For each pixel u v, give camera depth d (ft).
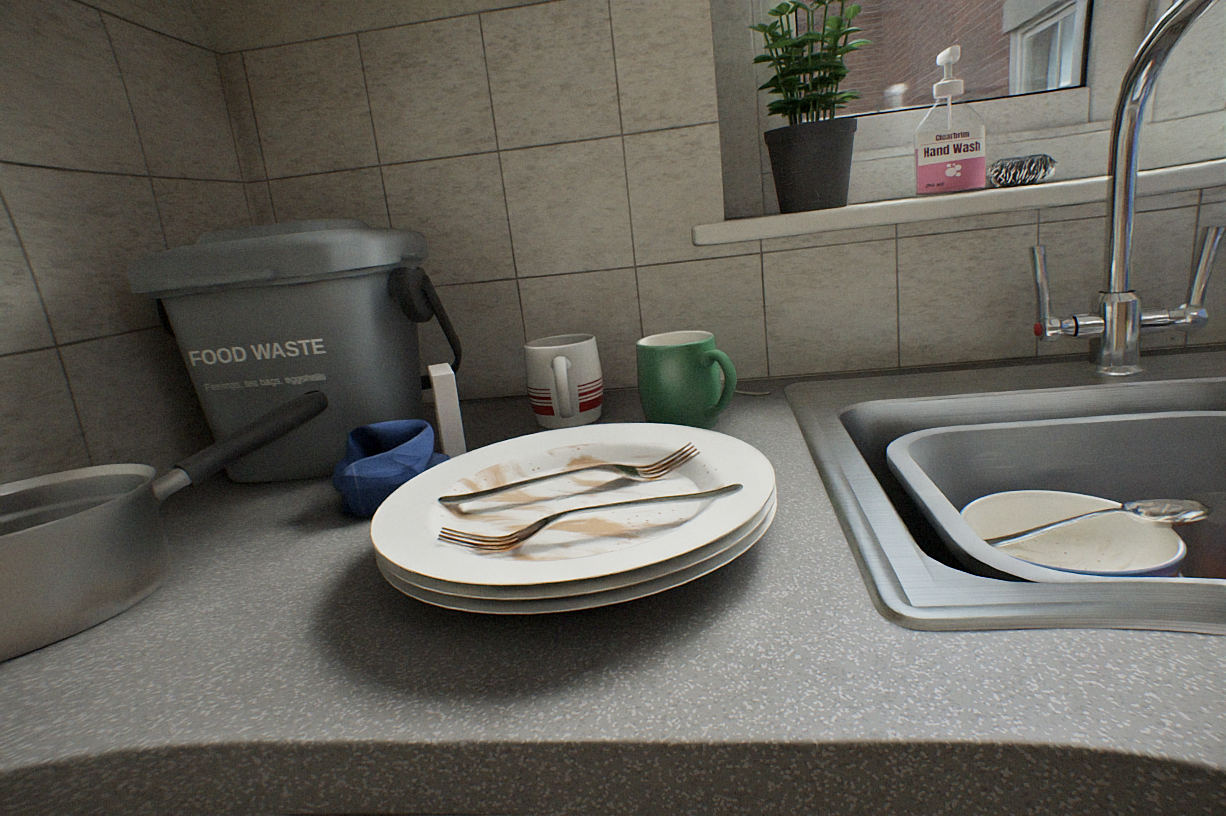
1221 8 2.793
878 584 1.250
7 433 1.923
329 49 2.796
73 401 2.094
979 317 2.703
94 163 2.236
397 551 1.335
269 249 1.989
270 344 2.110
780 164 2.792
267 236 2.090
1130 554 1.931
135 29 2.454
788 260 2.746
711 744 0.943
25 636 1.387
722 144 3.106
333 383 2.144
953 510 1.677
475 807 1.013
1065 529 2.074
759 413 2.392
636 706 1.027
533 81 2.723
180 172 2.580
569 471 1.664
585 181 2.779
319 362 2.119
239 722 1.092
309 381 2.137
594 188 2.781
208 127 2.743
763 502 1.357
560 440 1.923
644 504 1.428
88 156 2.219
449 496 1.621
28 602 1.380
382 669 1.187
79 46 2.251
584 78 2.696
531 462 1.836
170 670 1.257
